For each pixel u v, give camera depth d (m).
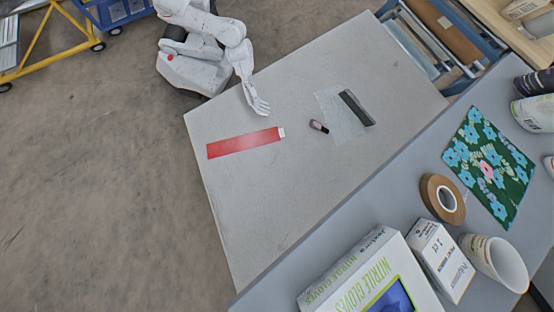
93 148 1.580
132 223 1.392
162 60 1.575
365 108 0.964
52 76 1.813
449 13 0.911
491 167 0.564
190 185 1.504
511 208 0.520
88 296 1.231
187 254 1.336
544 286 1.235
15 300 1.210
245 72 0.843
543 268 1.211
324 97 0.978
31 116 1.660
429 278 0.440
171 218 1.414
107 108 1.716
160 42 1.536
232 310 0.422
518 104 0.629
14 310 1.192
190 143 1.628
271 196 0.793
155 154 1.582
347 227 0.492
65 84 1.788
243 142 0.872
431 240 0.442
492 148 0.585
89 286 1.250
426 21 1.135
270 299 0.431
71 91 1.763
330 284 0.417
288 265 0.456
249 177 0.818
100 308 1.212
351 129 0.919
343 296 0.394
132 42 2.000
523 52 0.745
